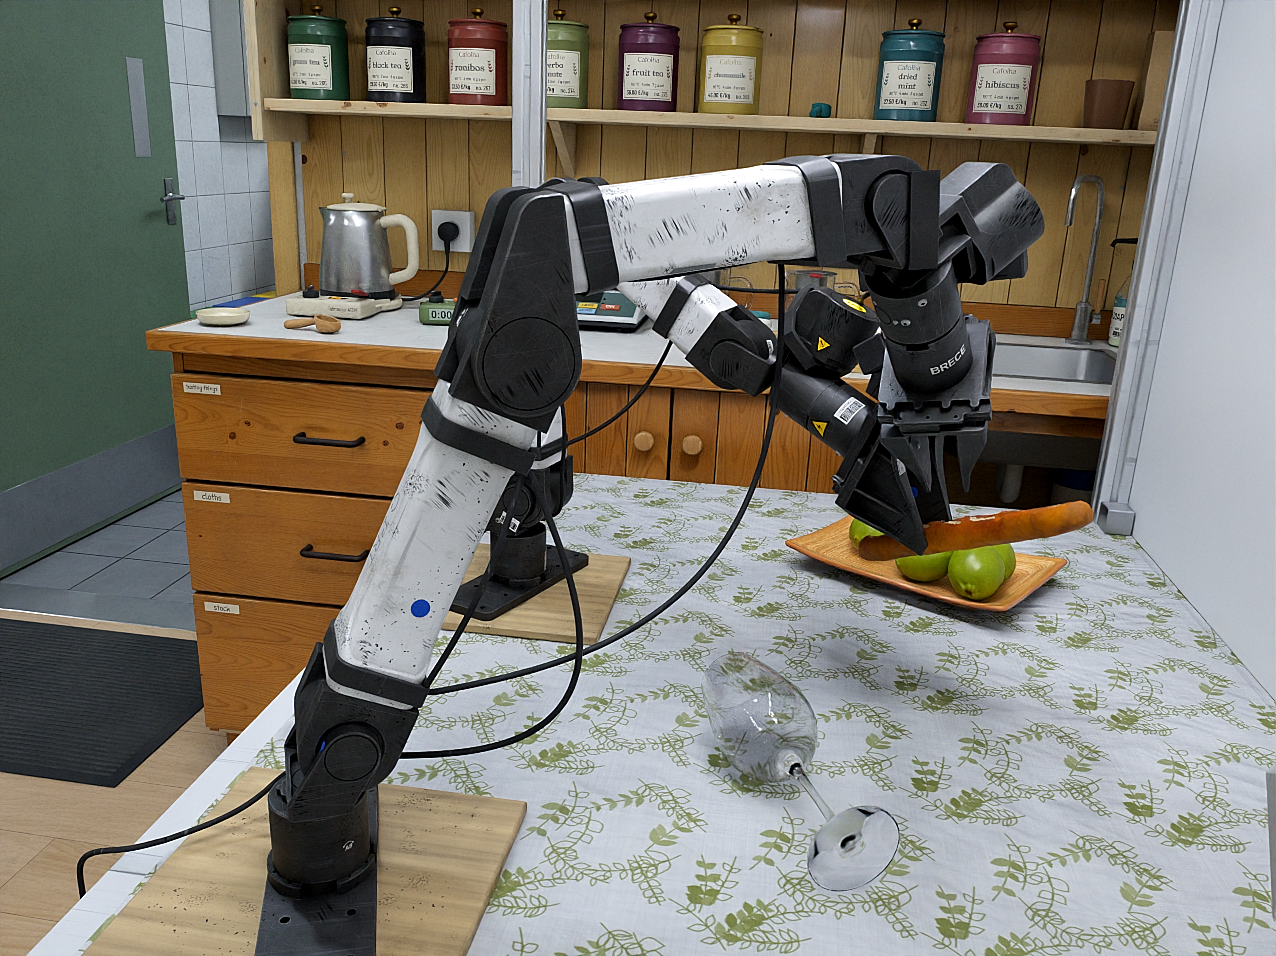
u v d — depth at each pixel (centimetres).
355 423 180.2
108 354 327.7
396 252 227.8
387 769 65.0
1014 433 174.1
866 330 92.4
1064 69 197.0
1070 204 180.0
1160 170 133.3
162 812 196.0
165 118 343.9
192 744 218.3
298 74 204.2
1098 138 182.1
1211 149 127.0
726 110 193.8
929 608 118.0
